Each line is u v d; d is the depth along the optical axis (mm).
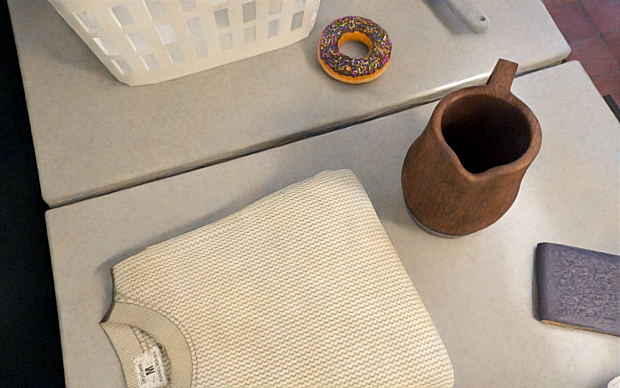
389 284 637
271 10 857
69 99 798
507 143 642
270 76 814
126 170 753
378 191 738
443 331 664
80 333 666
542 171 749
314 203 673
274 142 785
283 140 787
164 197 736
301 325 625
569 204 729
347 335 612
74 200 759
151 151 764
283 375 608
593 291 669
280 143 794
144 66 761
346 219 665
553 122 779
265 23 761
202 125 781
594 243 708
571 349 657
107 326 666
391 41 838
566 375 646
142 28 684
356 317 618
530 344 659
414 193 645
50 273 1089
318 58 827
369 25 814
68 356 656
